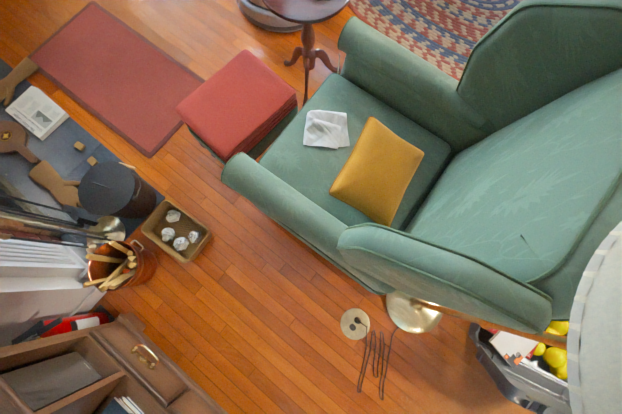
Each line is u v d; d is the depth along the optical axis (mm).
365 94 1240
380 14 1867
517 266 513
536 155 640
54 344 985
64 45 1802
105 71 1760
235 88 1255
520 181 628
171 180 1611
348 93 1236
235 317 1448
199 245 1440
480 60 868
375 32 1084
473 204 729
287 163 1160
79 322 1258
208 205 1579
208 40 1824
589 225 456
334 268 1505
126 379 1088
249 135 1207
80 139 1660
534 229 523
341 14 1873
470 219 706
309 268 1504
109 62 1775
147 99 1718
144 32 1836
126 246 1422
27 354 902
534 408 1016
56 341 998
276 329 1436
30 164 1624
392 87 1143
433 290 537
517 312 447
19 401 712
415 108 1160
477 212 694
